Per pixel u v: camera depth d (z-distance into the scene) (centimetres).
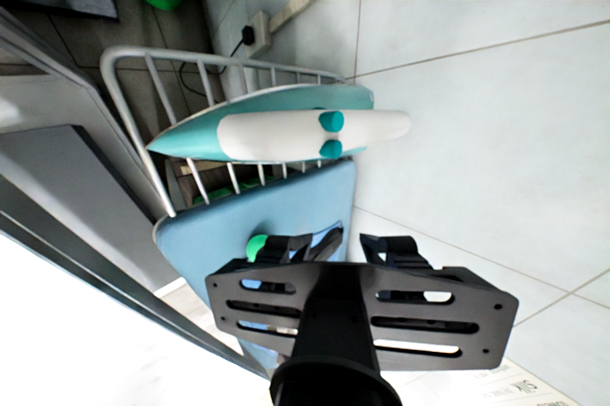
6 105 35.8
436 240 30.3
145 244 61.0
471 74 18.7
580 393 21.6
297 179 25.8
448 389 42.6
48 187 40.0
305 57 35.6
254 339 8.9
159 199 66.4
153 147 12.4
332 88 17.8
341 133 9.9
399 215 34.4
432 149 25.2
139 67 56.5
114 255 55.5
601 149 14.1
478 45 17.4
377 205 37.7
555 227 18.3
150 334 16.8
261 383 44.7
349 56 28.6
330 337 5.4
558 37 13.6
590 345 19.3
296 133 9.0
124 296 14.8
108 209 50.1
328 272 7.0
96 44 48.2
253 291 8.2
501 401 31.7
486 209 22.9
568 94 14.4
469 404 38.9
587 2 11.9
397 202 33.6
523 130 17.4
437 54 20.2
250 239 23.6
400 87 25.0
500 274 24.4
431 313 6.4
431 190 27.7
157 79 12.4
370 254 14.6
